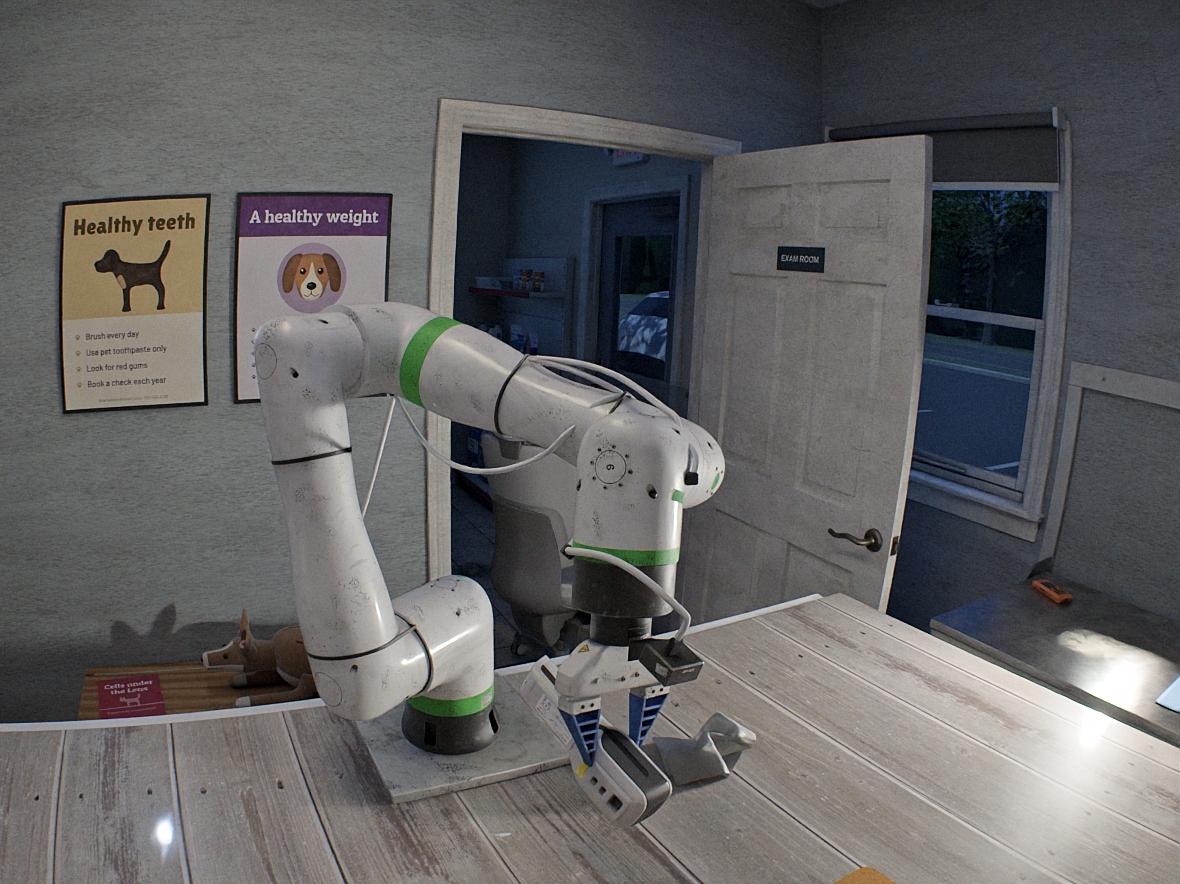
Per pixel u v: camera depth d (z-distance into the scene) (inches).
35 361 63.83
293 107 71.94
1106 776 36.49
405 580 89.86
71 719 71.31
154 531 74.03
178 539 75.58
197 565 77.16
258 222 72.80
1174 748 37.61
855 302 77.58
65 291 63.77
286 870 29.93
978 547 86.57
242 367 75.33
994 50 75.65
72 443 67.63
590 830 35.96
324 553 33.44
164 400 71.74
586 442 28.33
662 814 37.49
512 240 213.95
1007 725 44.39
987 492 87.06
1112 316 67.75
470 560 166.05
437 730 40.88
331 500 33.70
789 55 100.13
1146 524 64.96
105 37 59.17
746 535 96.64
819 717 47.39
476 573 158.81
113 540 71.72
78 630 70.80
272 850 31.16
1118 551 68.23
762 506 93.47
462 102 80.07
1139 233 63.10
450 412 37.26
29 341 63.05
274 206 73.24
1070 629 59.50
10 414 63.24
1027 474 81.38
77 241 63.30
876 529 76.60
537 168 196.64
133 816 30.79
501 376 35.76
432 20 76.51
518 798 38.38
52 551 68.07
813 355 84.61
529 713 46.15
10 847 24.77
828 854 33.57
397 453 86.30
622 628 28.23
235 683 73.58
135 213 65.93
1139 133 60.50
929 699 48.91
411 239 81.80
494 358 36.27
